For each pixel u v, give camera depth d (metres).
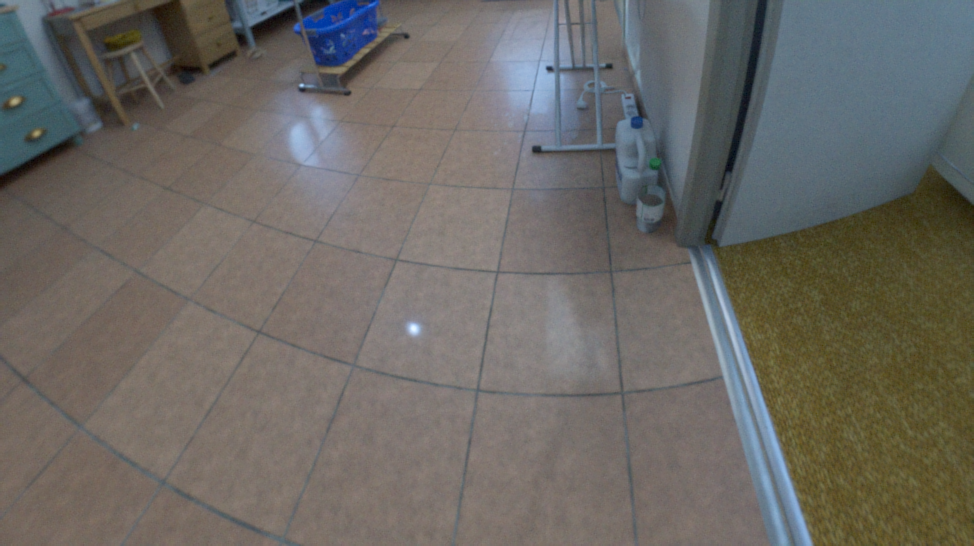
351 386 0.394
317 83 1.669
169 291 0.410
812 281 0.643
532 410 0.421
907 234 0.679
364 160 1.138
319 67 1.611
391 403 0.384
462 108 1.540
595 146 1.266
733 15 0.598
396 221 0.887
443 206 0.976
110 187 0.600
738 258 0.766
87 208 0.484
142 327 0.304
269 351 0.398
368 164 1.120
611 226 0.926
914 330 0.424
